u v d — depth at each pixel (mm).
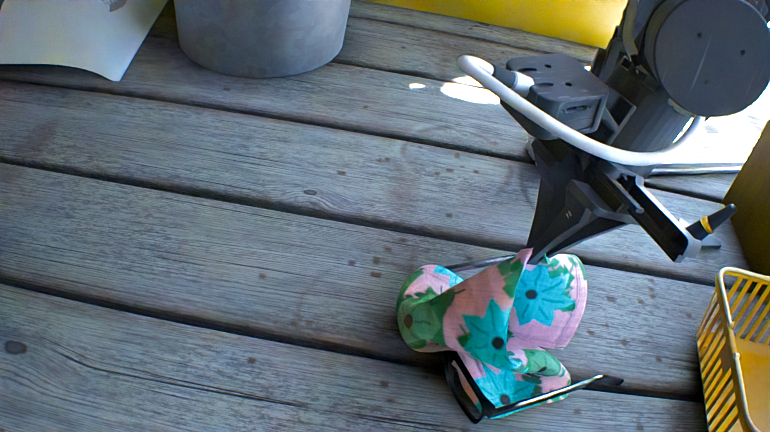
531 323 473
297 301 509
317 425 431
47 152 592
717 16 267
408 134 703
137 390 425
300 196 601
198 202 574
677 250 341
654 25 297
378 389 460
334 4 723
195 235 543
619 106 356
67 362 429
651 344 530
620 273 591
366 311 512
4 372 412
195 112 675
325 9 715
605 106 357
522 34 951
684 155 732
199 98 696
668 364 516
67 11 678
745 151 770
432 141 704
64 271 489
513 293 417
